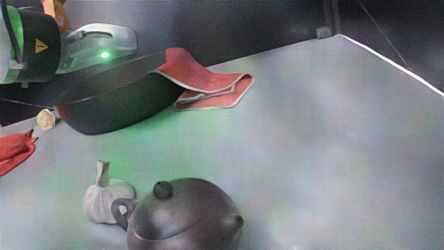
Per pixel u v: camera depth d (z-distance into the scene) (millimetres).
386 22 408
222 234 169
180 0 699
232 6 694
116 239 254
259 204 241
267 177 270
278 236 204
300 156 284
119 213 226
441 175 201
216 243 166
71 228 289
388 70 404
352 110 333
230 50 752
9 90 901
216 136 382
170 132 443
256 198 249
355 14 536
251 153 317
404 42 367
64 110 500
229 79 570
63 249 261
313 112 359
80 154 478
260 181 268
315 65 521
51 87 876
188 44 757
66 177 410
